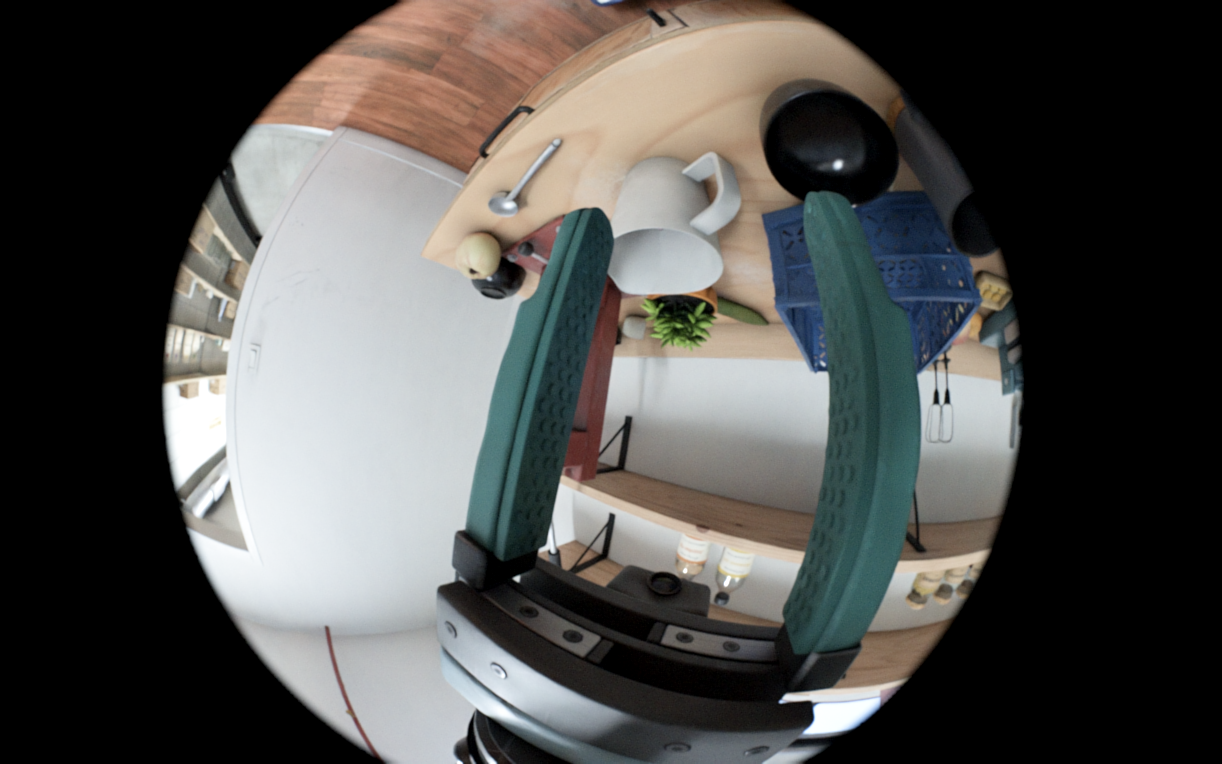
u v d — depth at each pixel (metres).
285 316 0.516
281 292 0.477
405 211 0.856
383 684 0.342
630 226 0.178
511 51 0.334
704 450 0.620
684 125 0.143
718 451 0.596
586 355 0.070
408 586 0.917
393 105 0.427
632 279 0.284
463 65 0.351
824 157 0.102
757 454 0.529
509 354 0.060
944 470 0.168
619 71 0.097
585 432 0.451
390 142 0.644
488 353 1.320
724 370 0.617
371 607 0.708
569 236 0.063
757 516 0.421
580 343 0.066
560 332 0.057
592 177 0.234
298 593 0.379
